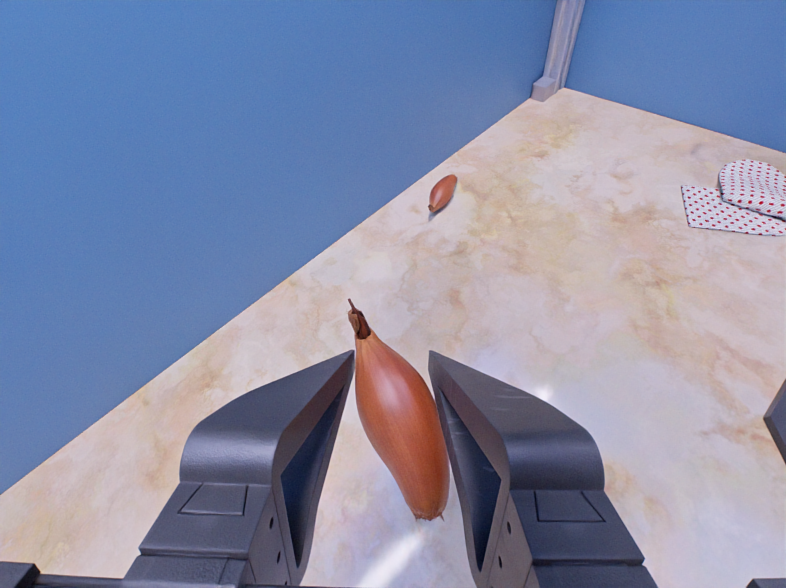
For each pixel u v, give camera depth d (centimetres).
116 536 31.1
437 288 40.0
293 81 30.9
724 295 33.2
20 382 30.3
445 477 11.9
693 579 22.7
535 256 39.9
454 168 51.5
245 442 6.7
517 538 6.0
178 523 5.8
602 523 5.8
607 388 30.6
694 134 46.3
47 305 28.2
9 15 18.4
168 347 39.0
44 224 25.0
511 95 54.3
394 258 43.7
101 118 23.7
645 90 49.2
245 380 37.9
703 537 23.8
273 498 6.6
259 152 32.7
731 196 38.0
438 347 35.8
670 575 23.1
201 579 5.1
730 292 33.3
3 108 20.3
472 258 41.5
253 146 32.0
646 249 37.7
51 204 24.6
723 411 27.9
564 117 53.6
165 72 24.5
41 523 33.0
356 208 46.2
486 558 7.8
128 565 29.6
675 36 42.7
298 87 31.5
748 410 27.6
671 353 31.2
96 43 21.3
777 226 35.9
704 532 24.0
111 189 26.5
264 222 37.8
